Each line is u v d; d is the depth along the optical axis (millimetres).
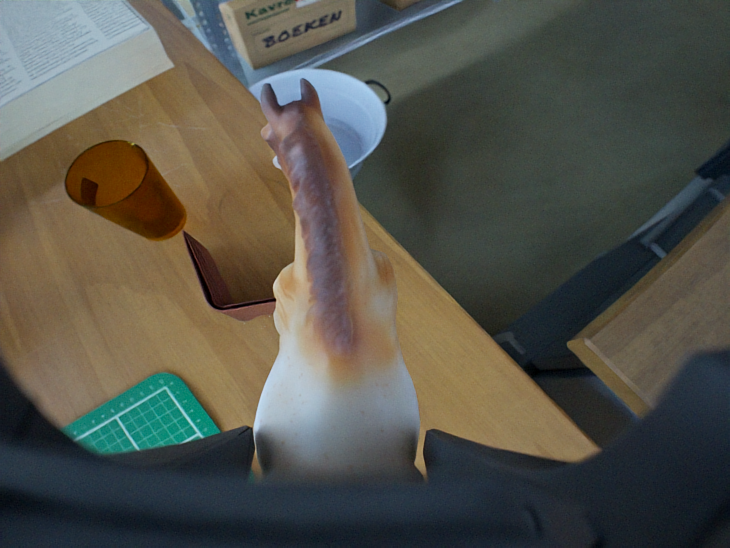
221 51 1272
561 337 476
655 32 1718
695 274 324
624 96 1542
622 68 1616
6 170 475
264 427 121
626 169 1381
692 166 1368
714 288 316
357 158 1467
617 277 587
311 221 124
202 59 544
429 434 115
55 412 335
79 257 412
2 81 456
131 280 397
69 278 401
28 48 483
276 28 1411
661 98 1528
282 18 1386
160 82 528
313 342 125
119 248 415
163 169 460
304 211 124
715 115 1472
